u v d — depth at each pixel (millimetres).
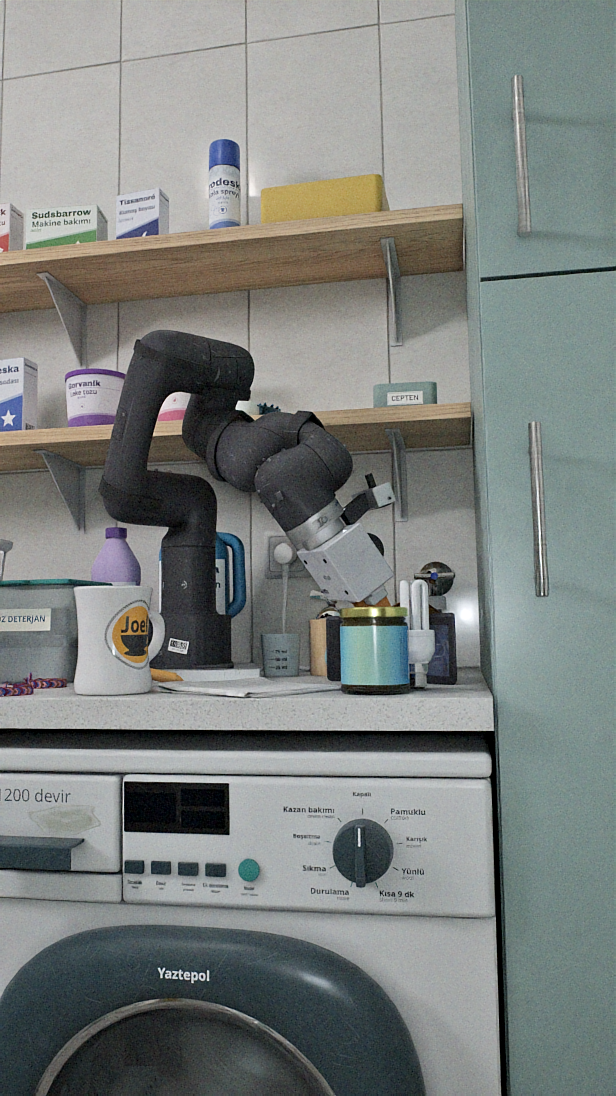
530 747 826
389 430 1308
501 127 890
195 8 1616
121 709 880
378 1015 782
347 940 833
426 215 1287
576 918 803
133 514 1171
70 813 886
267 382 1518
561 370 855
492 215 883
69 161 1634
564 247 866
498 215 881
